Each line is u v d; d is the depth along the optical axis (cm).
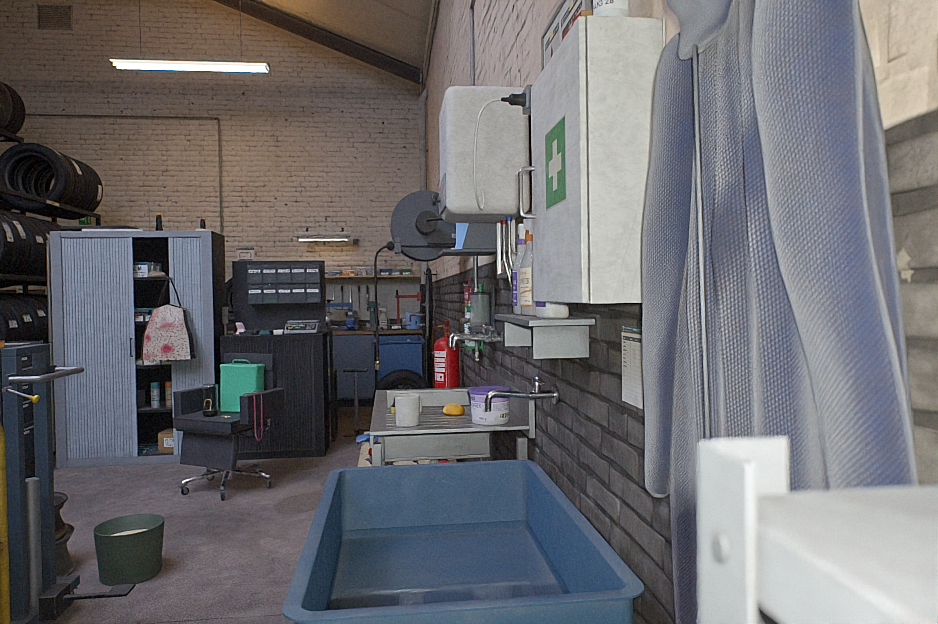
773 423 62.9
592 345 146.8
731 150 68.4
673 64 78.8
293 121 813.2
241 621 261.1
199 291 516.4
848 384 49.6
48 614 244.0
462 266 405.7
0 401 441.8
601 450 143.1
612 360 133.6
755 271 63.1
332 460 516.5
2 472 207.7
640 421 120.1
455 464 190.9
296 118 813.3
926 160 54.9
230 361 467.7
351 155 822.0
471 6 291.5
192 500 419.3
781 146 57.1
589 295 105.0
